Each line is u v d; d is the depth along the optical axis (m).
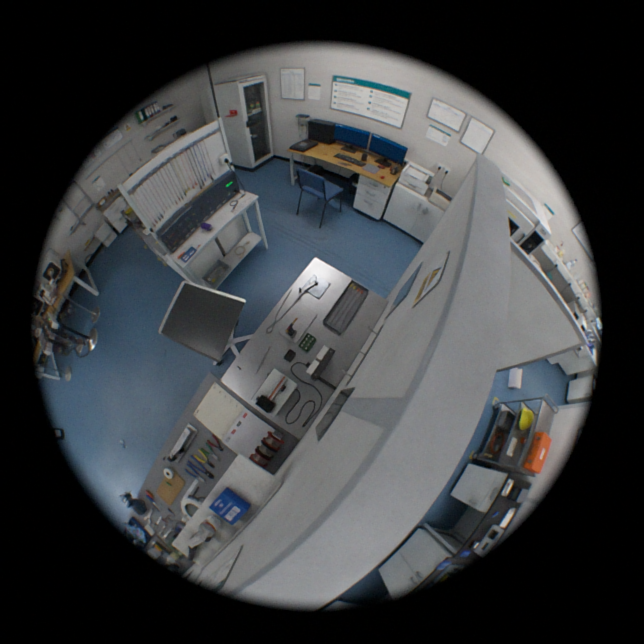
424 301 0.493
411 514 0.191
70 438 1.552
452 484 1.788
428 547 1.145
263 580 0.143
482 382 0.250
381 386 0.429
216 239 2.250
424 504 0.195
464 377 0.253
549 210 1.234
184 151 1.052
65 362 1.984
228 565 0.273
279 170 3.294
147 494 0.977
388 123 1.851
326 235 2.775
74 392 1.852
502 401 2.115
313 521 0.223
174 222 1.419
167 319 1.452
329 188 2.488
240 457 0.696
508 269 0.323
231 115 2.014
